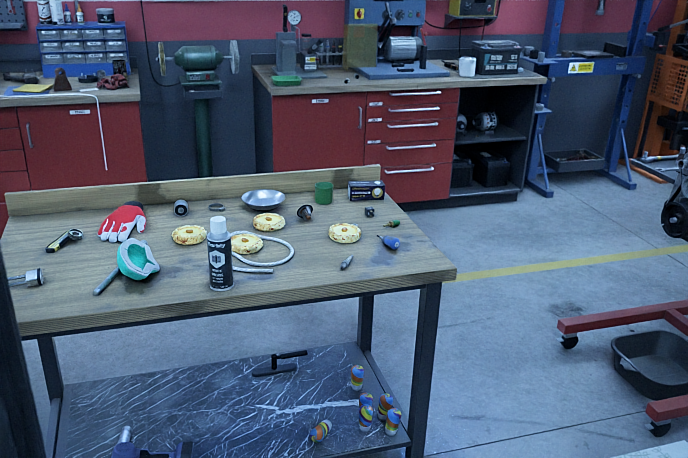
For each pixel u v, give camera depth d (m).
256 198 2.331
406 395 2.732
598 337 3.160
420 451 2.281
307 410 2.374
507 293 3.515
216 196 2.349
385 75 4.040
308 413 2.360
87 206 2.231
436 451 2.446
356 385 2.466
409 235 2.126
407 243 2.072
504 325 3.232
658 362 2.983
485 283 3.607
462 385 2.802
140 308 1.693
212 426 2.286
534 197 4.776
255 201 2.310
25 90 3.496
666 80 5.187
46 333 1.700
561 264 3.835
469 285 3.582
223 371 2.565
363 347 2.751
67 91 3.556
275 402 2.409
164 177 4.518
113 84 3.685
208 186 2.324
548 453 2.453
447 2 4.572
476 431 2.549
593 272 3.757
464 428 2.562
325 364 2.624
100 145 3.649
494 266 3.790
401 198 4.349
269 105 3.912
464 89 4.860
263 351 2.983
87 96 3.484
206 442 2.215
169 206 2.284
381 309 3.335
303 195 2.410
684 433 2.571
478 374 2.873
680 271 3.798
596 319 3.025
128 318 1.695
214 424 2.295
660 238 4.198
